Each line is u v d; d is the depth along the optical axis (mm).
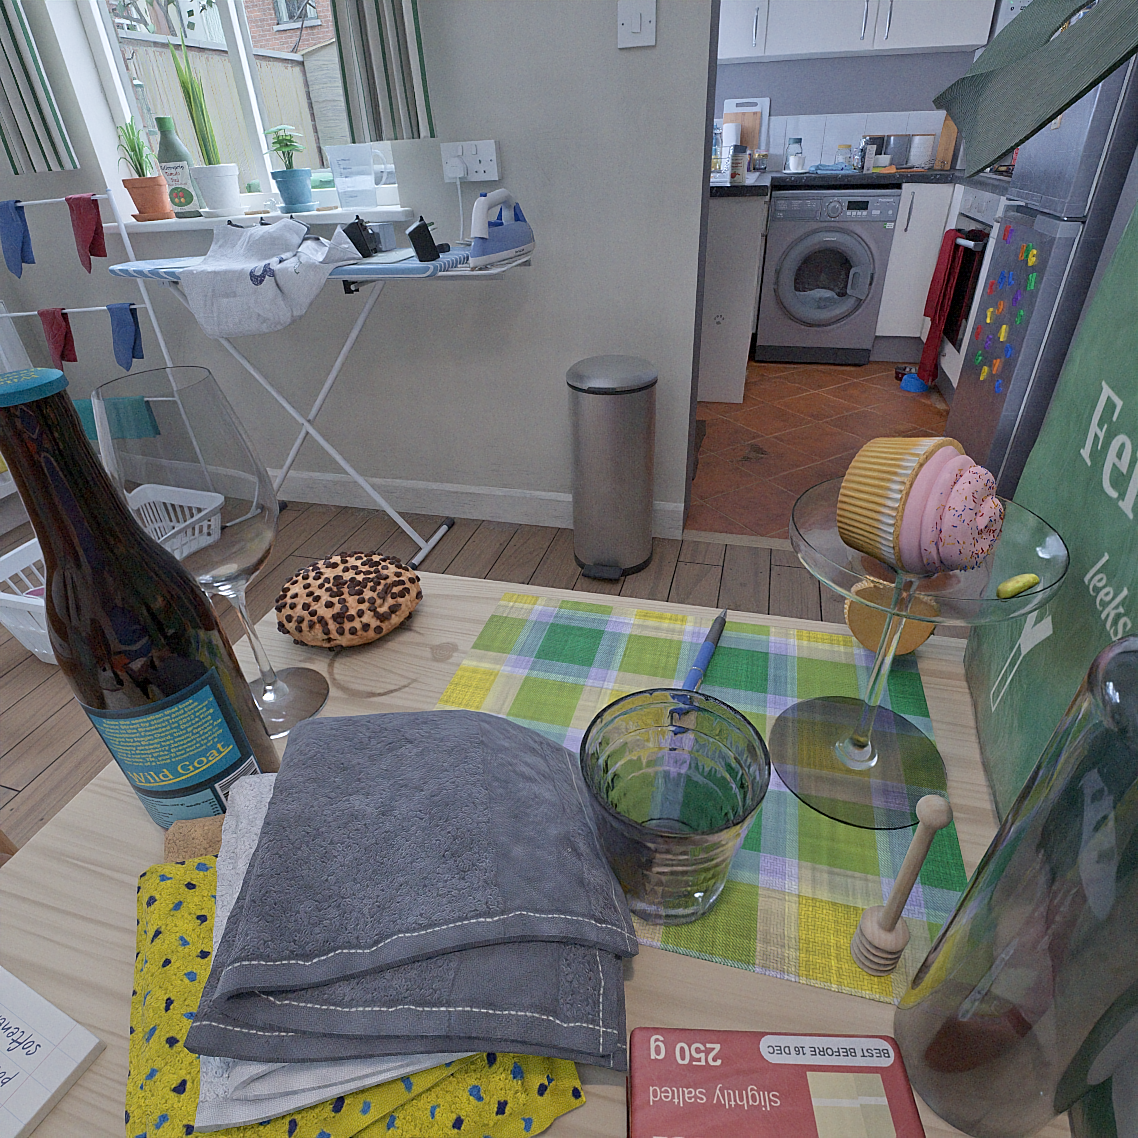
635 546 1865
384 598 499
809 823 356
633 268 1684
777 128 3532
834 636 486
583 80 1488
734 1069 229
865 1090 221
